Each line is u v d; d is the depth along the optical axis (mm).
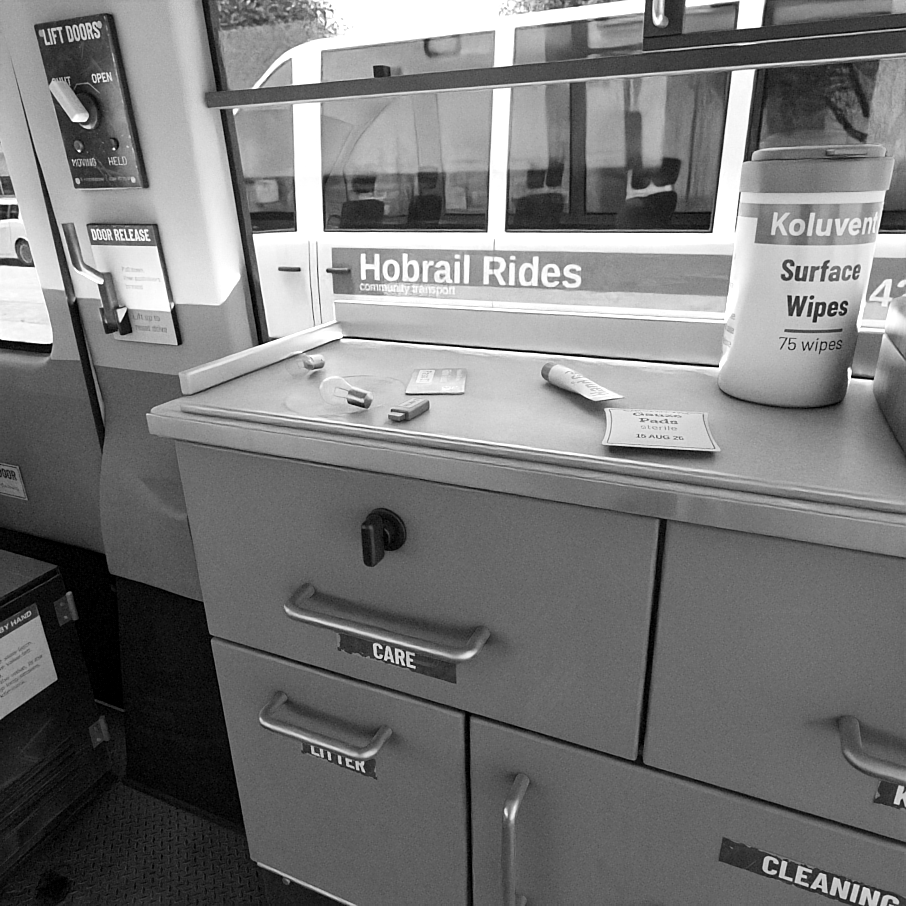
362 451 534
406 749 652
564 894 633
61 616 1142
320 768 716
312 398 633
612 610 508
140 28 841
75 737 1201
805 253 530
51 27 877
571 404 599
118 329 1048
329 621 576
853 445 496
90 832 1196
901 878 488
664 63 651
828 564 433
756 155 550
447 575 560
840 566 430
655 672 512
